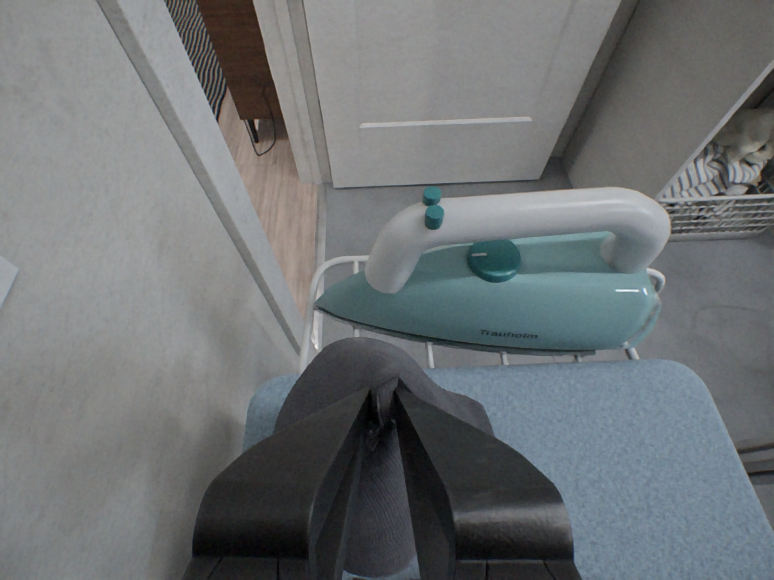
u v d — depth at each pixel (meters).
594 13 1.071
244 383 0.486
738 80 0.863
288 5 1.063
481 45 1.142
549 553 0.063
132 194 0.276
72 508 0.212
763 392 1.179
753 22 0.824
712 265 1.404
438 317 0.321
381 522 0.151
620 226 0.254
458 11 1.061
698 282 1.370
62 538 0.205
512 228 0.252
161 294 0.308
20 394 0.184
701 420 0.301
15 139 0.187
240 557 0.063
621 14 1.206
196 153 0.353
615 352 1.249
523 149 1.470
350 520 0.106
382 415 0.128
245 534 0.063
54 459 0.202
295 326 0.733
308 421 0.101
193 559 0.063
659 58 1.094
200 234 0.381
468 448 0.084
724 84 0.898
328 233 1.506
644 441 0.294
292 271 1.423
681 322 1.297
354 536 0.156
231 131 1.810
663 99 1.086
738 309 1.316
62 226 0.213
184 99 0.330
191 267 0.360
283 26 1.098
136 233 0.279
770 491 1.049
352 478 0.110
